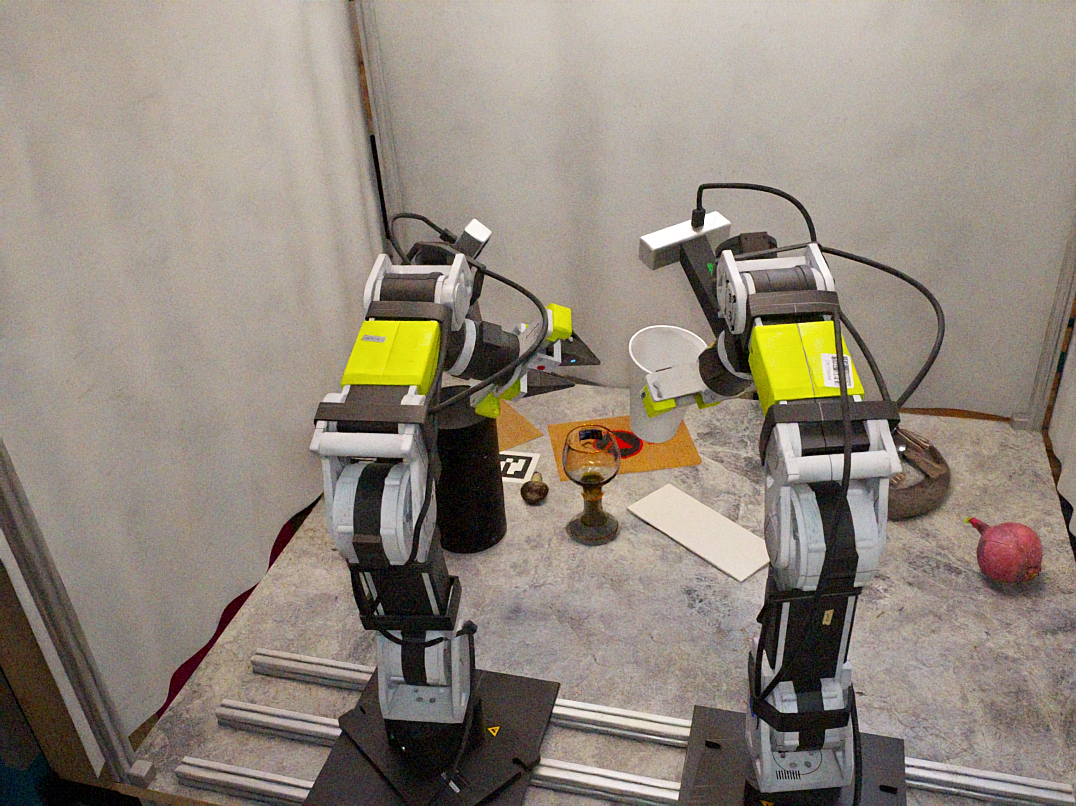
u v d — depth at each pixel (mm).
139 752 1050
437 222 1559
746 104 1343
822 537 706
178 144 1046
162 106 1011
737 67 1319
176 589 1120
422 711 946
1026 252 1353
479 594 1225
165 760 1039
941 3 1218
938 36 1238
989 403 1486
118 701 1046
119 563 1014
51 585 886
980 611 1153
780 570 771
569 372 1657
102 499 986
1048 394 1413
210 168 1120
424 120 1474
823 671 820
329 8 1321
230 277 1182
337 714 1078
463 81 1419
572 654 1132
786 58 1305
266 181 1205
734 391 948
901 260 1400
